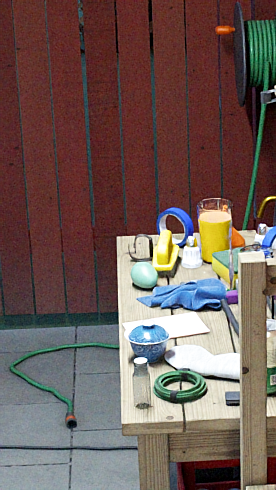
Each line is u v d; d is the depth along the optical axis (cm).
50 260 479.3
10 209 471.3
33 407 431.4
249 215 434.2
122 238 332.9
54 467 395.1
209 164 466.4
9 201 470.1
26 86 453.9
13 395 439.8
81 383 446.0
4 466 397.0
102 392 439.2
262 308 222.6
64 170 466.2
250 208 433.0
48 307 486.6
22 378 451.3
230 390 253.9
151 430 244.4
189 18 445.9
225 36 448.7
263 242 307.0
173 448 250.9
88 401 433.7
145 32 447.6
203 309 290.0
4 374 454.7
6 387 445.5
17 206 470.9
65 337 480.7
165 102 457.3
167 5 444.1
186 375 257.3
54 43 448.4
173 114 459.1
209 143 463.4
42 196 469.7
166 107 458.0
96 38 447.9
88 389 441.7
